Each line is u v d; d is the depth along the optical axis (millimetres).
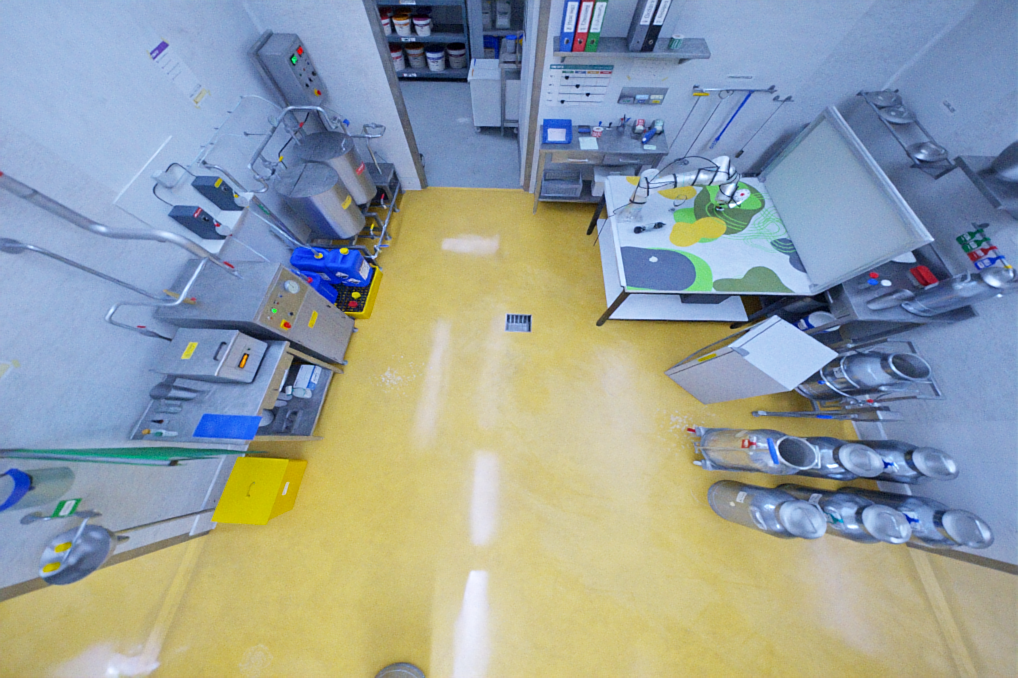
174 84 1846
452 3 4007
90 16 1474
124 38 1603
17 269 1312
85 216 1507
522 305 3113
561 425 2599
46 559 1391
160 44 1760
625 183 2735
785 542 2229
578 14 2079
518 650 1988
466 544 2239
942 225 2153
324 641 2014
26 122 1307
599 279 3245
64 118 1414
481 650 1989
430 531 2275
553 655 1976
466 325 3019
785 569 2160
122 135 1624
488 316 3061
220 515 2069
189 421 1787
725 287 2248
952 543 1801
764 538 2240
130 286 1614
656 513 2314
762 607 2072
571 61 2499
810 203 2294
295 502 2365
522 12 4419
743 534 2252
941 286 1874
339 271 2780
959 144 2099
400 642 2009
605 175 3241
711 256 2373
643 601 2090
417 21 4218
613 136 2877
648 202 2630
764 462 1900
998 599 2080
